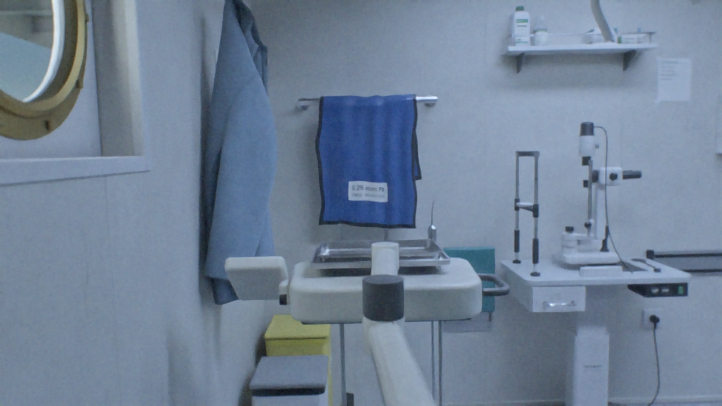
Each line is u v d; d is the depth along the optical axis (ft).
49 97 3.017
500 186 8.312
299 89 8.125
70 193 2.733
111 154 3.709
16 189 2.294
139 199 3.615
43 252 2.482
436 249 4.185
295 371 6.643
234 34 5.071
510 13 8.059
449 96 8.167
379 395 8.616
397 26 8.054
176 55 4.464
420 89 8.150
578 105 8.207
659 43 8.132
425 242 4.528
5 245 2.213
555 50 7.754
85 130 3.484
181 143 4.538
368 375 8.580
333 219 7.939
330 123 7.814
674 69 8.167
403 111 7.841
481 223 8.365
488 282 8.227
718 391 8.688
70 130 3.297
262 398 6.344
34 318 2.400
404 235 8.367
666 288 7.070
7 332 2.212
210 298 5.329
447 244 8.390
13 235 2.266
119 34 3.631
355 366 8.564
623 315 8.541
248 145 5.057
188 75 4.783
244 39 5.106
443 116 8.195
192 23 4.945
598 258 7.422
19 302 2.296
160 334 3.942
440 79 8.140
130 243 3.452
